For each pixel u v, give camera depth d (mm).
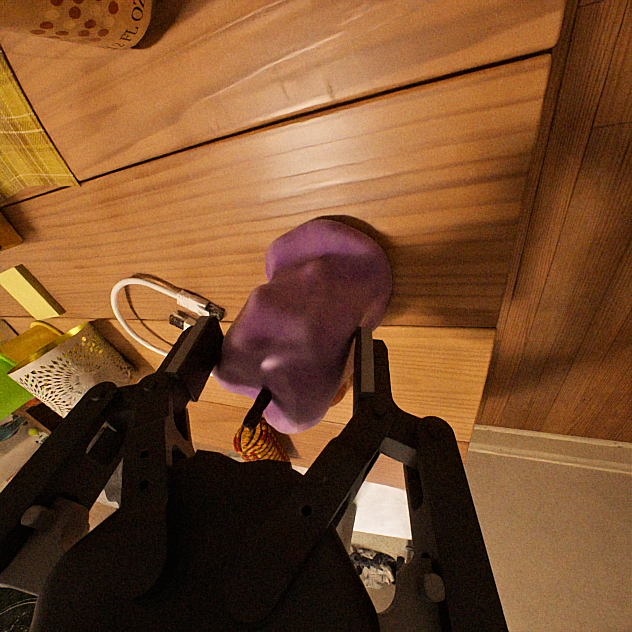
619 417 1044
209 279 248
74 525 78
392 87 132
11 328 472
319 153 159
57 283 335
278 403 128
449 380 234
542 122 626
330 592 60
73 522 78
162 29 144
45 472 79
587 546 907
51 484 78
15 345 381
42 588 62
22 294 361
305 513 72
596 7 504
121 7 119
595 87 566
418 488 92
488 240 159
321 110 159
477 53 115
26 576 67
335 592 60
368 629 56
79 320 375
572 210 708
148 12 130
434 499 73
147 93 167
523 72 114
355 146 151
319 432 354
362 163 155
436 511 70
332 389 124
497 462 1189
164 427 84
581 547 909
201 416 440
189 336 122
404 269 186
